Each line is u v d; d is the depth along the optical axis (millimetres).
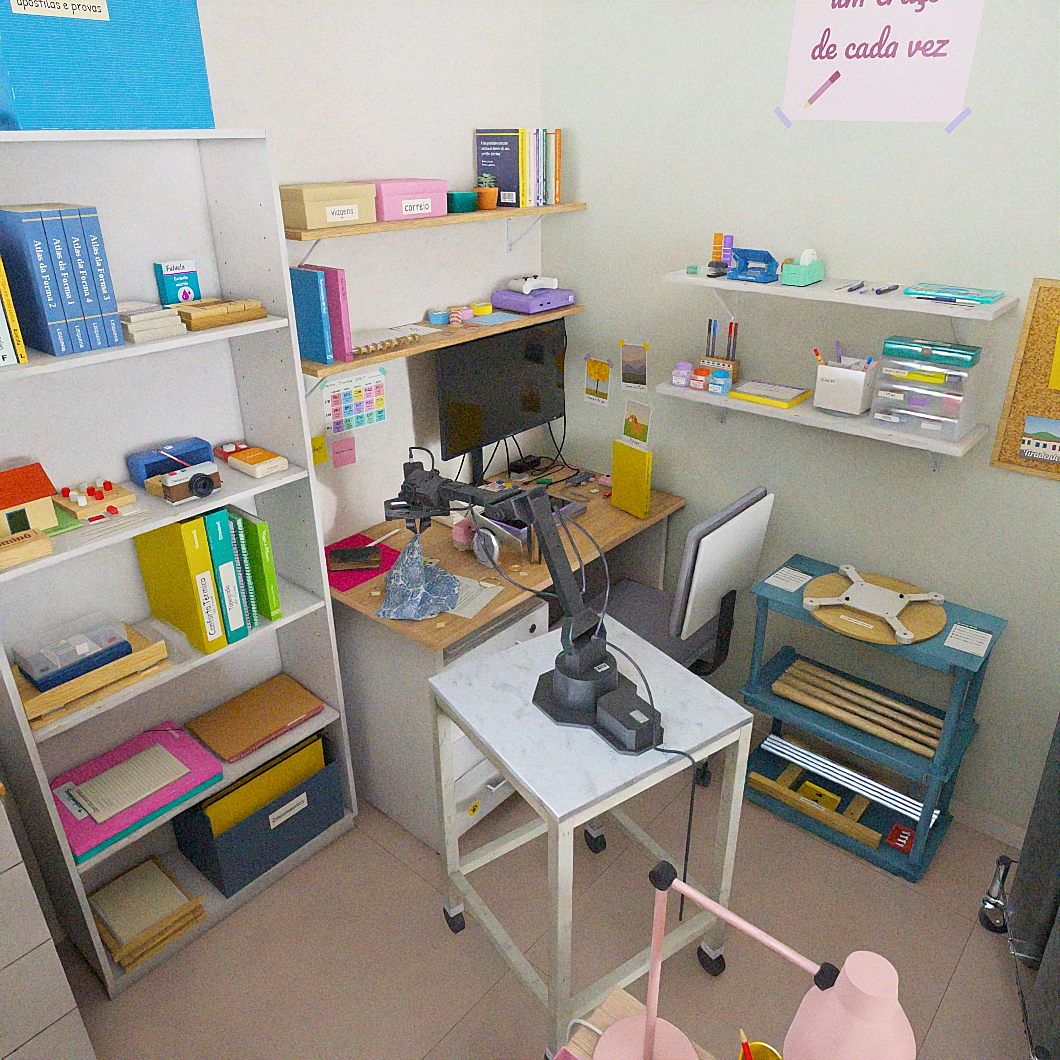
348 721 2349
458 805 2207
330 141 1998
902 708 2210
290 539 2031
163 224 1733
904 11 1805
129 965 1865
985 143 1788
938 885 2154
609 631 1901
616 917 2076
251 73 1807
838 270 2081
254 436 1983
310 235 1780
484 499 1645
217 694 2161
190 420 1898
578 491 2663
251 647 2203
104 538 1561
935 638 1975
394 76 2084
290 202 1818
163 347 1546
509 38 2335
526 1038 1799
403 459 2466
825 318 2142
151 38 1448
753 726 2730
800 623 2491
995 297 1786
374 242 2175
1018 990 1768
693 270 2170
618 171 2398
